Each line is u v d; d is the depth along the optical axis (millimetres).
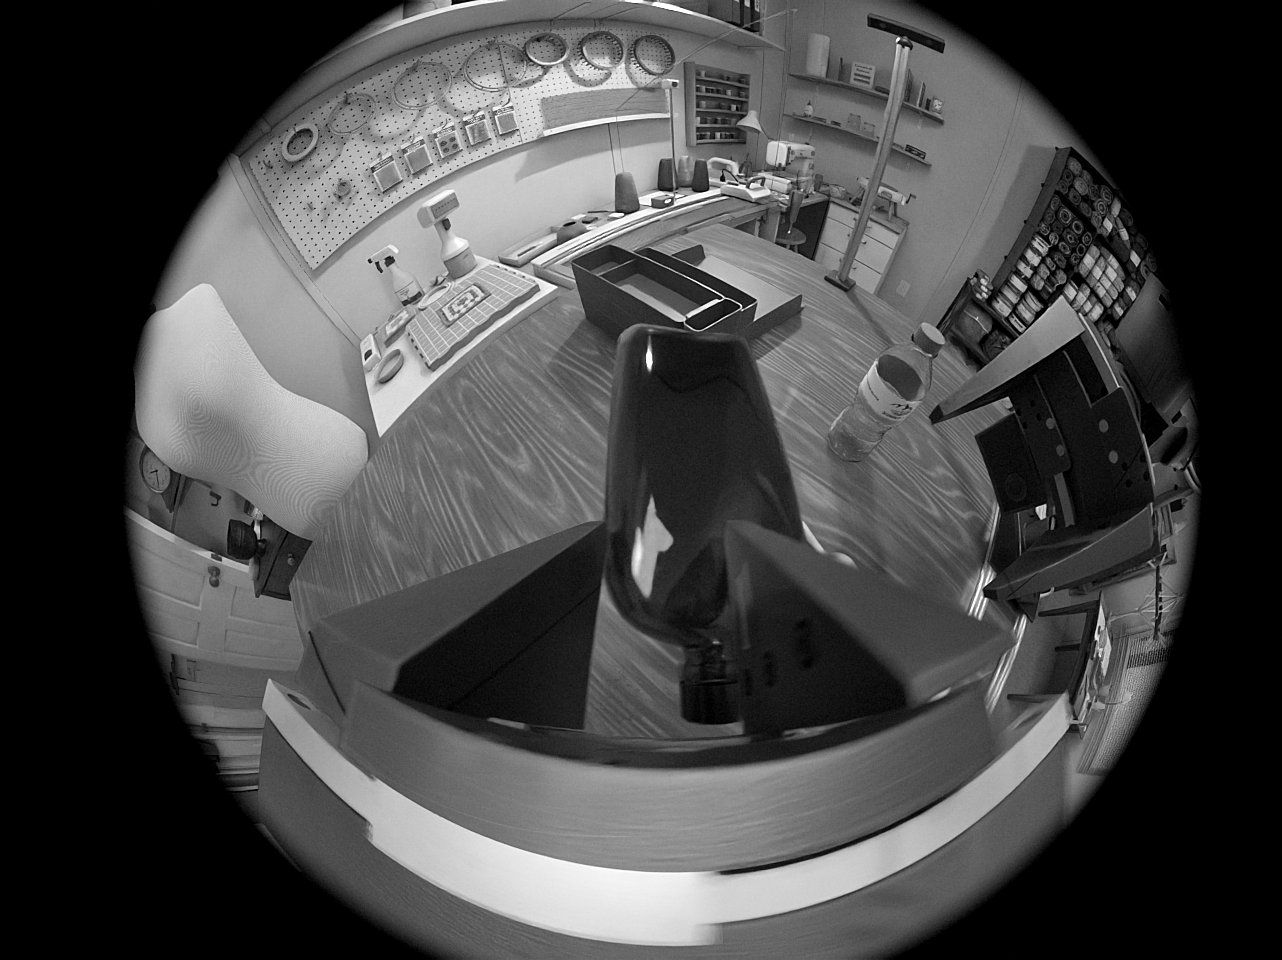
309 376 502
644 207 905
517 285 559
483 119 365
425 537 329
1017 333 790
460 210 597
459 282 652
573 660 66
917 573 280
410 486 361
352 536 330
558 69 324
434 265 673
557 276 640
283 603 523
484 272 618
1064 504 63
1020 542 237
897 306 1629
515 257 780
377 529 335
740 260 542
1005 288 707
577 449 368
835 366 409
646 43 319
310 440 342
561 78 364
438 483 360
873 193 298
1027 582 58
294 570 479
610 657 272
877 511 316
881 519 312
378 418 459
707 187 971
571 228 700
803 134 1021
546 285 576
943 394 387
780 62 533
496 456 371
